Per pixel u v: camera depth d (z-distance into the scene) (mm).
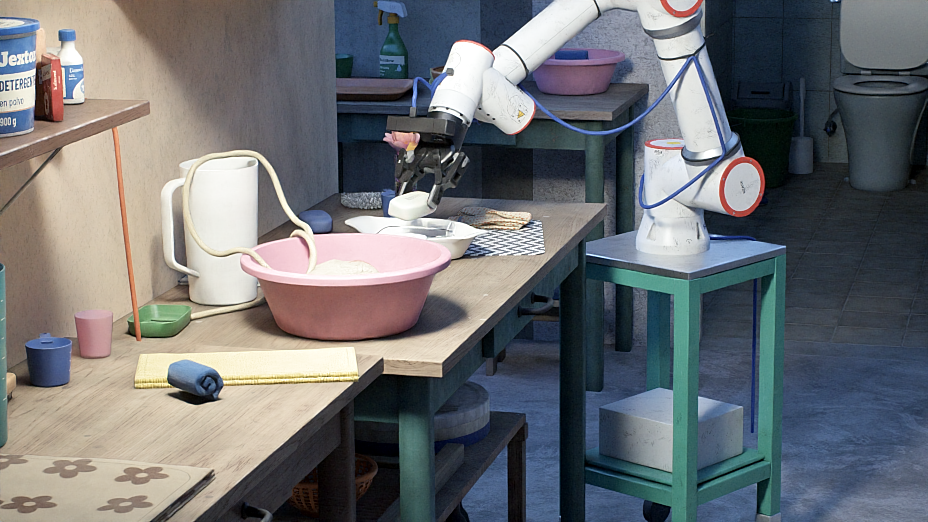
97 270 3299
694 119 4108
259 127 3959
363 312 3194
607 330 6184
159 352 3092
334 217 4143
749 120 8424
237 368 2961
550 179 6132
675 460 4233
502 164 6159
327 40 4315
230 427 2727
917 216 7946
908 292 6773
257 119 3947
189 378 2828
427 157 3786
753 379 4503
